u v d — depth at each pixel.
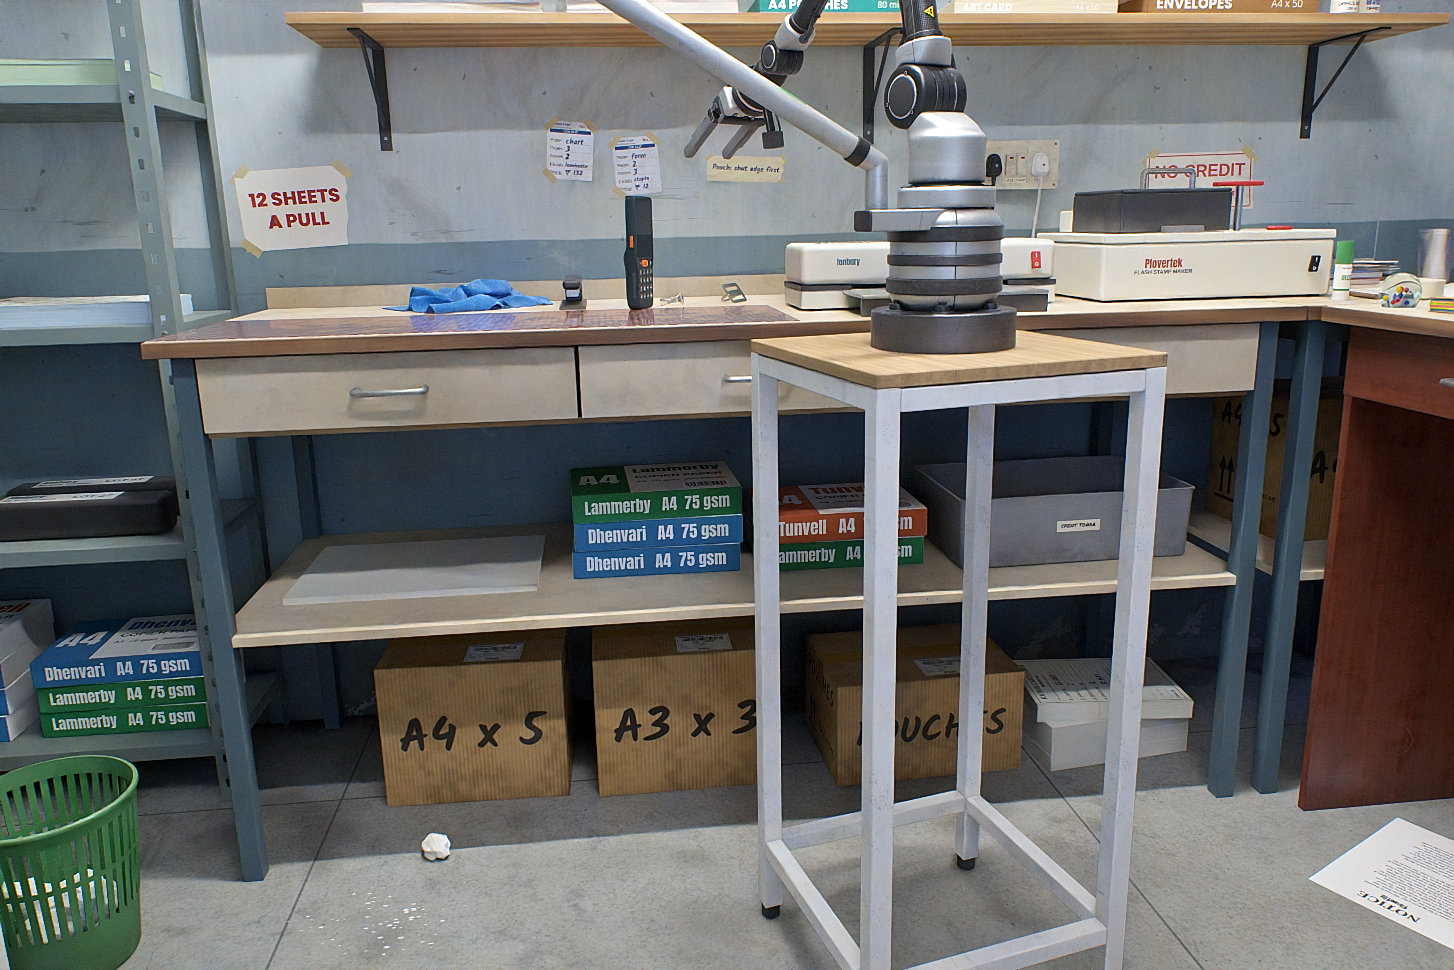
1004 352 1.239
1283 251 1.819
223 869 1.762
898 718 1.962
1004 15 1.891
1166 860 1.732
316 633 1.650
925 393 1.114
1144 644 1.286
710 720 1.947
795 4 1.854
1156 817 1.856
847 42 2.064
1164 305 1.741
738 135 1.680
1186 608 2.485
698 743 1.955
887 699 1.178
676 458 2.258
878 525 1.127
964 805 1.686
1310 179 2.286
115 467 2.126
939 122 1.228
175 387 1.539
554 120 2.076
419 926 1.608
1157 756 2.063
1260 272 1.822
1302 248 1.822
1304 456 1.778
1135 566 1.256
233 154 2.022
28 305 1.785
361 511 2.204
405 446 2.185
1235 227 1.852
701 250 2.166
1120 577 1.280
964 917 1.602
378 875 1.737
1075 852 1.759
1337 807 1.870
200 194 2.031
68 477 2.119
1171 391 1.722
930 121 1.232
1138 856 1.745
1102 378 1.185
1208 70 2.207
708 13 1.831
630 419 1.649
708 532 1.877
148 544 1.857
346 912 1.645
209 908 1.661
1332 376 2.200
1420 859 1.720
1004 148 2.148
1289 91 2.237
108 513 1.891
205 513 1.585
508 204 2.102
